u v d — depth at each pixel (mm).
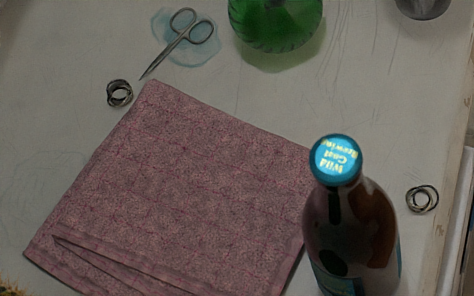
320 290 833
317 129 911
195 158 882
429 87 930
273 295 817
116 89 938
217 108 926
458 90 927
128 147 888
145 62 954
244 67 948
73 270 839
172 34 969
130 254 838
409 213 866
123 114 926
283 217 851
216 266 830
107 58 958
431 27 963
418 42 955
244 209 856
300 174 867
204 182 870
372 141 903
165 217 854
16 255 857
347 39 960
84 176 884
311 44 958
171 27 969
